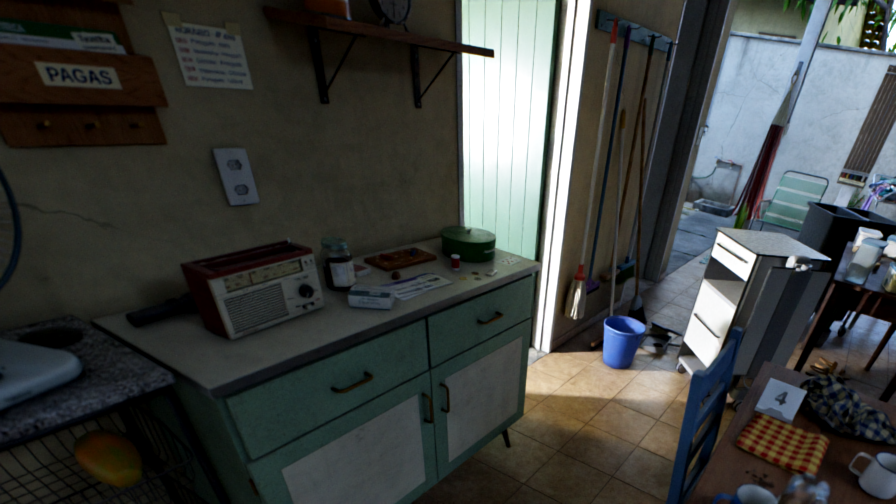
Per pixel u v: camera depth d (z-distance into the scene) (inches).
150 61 33.85
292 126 45.93
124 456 37.03
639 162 116.62
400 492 60.43
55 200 34.42
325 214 52.55
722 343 97.38
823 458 44.17
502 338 66.18
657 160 148.26
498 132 92.18
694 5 124.67
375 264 55.80
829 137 255.59
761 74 255.92
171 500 48.95
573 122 86.29
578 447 89.44
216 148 41.24
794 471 41.69
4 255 33.41
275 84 43.23
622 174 111.37
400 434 55.46
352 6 46.05
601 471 85.02
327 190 51.60
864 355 144.91
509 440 85.69
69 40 31.36
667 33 101.66
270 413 39.42
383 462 54.92
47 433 29.01
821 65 242.47
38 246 34.65
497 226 103.26
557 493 78.94
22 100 29.67
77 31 31.63
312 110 46.88
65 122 32.98
